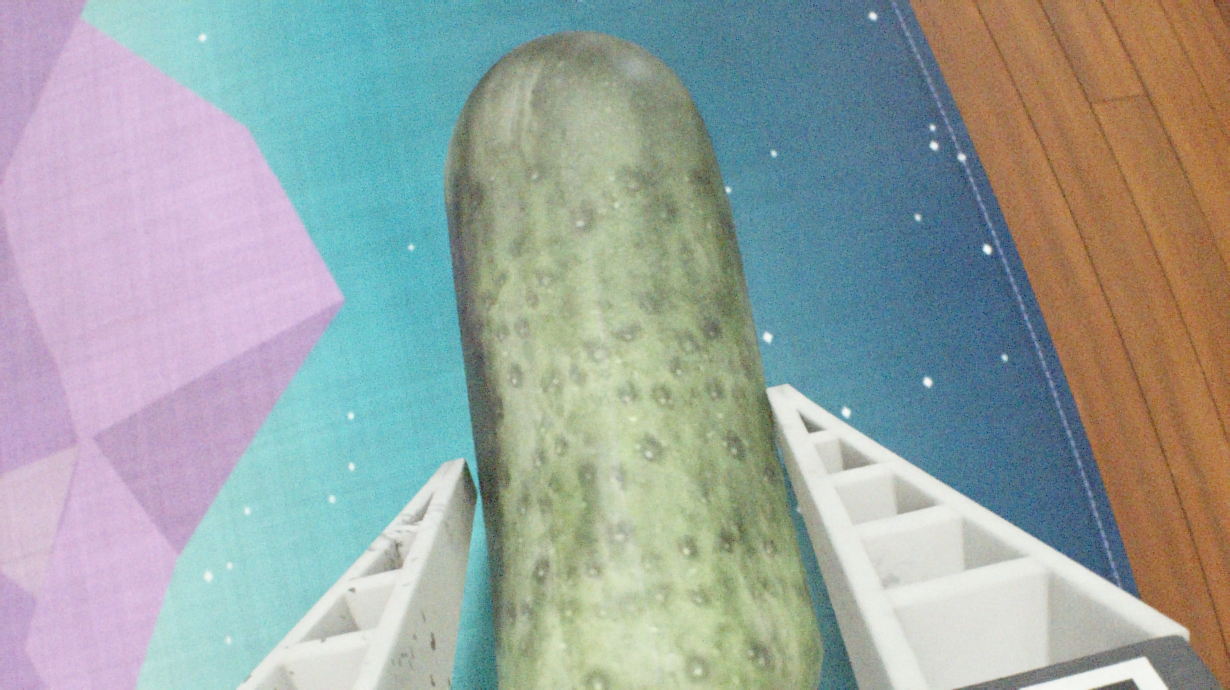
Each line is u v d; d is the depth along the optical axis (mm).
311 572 201
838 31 227
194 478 204
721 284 169
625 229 162
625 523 152
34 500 202
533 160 165
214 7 225
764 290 214
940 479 208
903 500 130
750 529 158
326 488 204
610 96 166
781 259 216
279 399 207
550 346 160
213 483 204
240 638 198
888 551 117
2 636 196
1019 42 1067
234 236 214
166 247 213
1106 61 1068
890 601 102
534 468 160
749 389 167
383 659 116
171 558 201
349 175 217
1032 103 1052
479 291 171
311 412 207
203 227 214
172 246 213
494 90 171
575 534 154
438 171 217
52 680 195
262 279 212
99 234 213
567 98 165
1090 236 1024
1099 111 1054
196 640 198
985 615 102
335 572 201
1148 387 995
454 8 226
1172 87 1066
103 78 221
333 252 213
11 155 217
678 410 158
